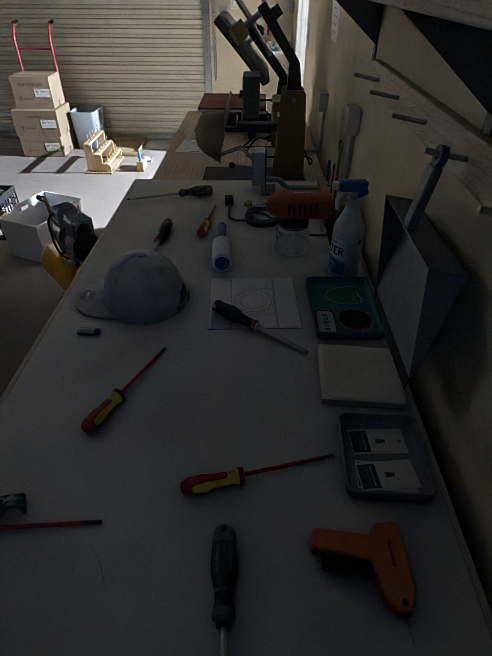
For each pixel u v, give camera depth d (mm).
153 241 1306
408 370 752
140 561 596
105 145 4417
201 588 570
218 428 770
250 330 982
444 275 625
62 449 735
